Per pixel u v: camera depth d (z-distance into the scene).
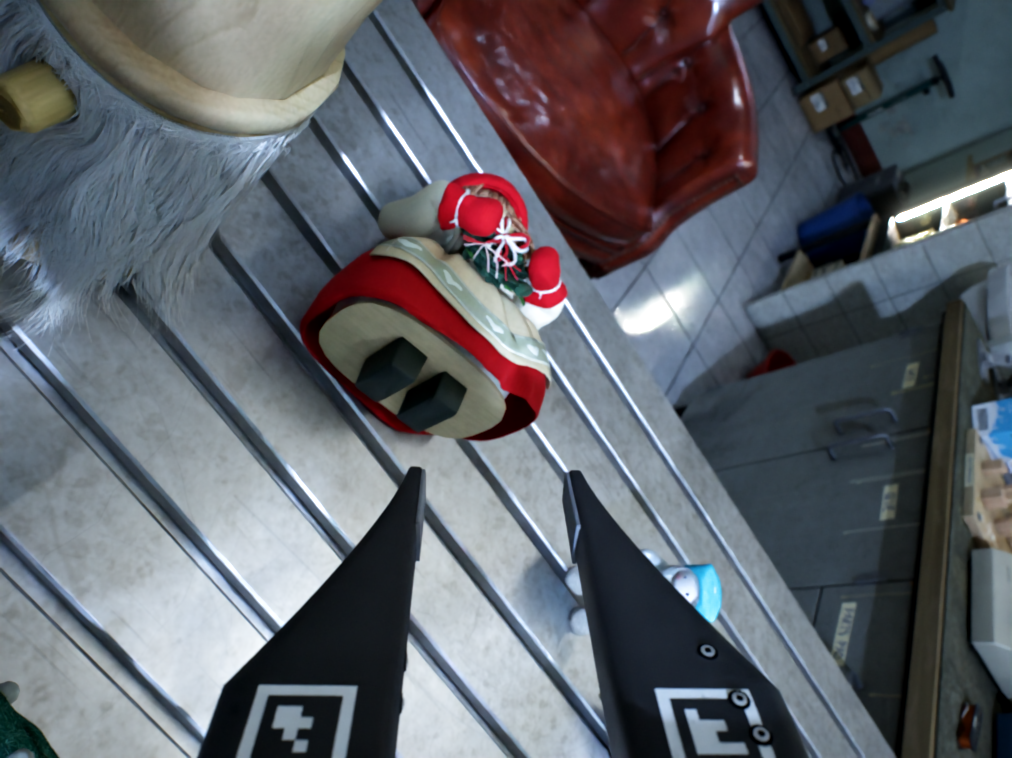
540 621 0.441
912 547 1.157
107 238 0.257
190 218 0.269
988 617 1.015
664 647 0.146
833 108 3.732
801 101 3.788
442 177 0.488
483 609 0.414
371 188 0.441
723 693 0.136
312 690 0.133
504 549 0.437
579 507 0.190
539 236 0.545
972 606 1.042
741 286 2.715
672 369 2.216
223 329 0.351
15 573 0.278
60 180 0.241
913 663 0.946
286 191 0.399
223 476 0.331
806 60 3.723
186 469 0.321
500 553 0.434
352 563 0.165
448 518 0.414
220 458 0.332
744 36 3.500
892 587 1.116
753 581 0.623
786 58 3.869
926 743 0.852
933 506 1.146
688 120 1.432
